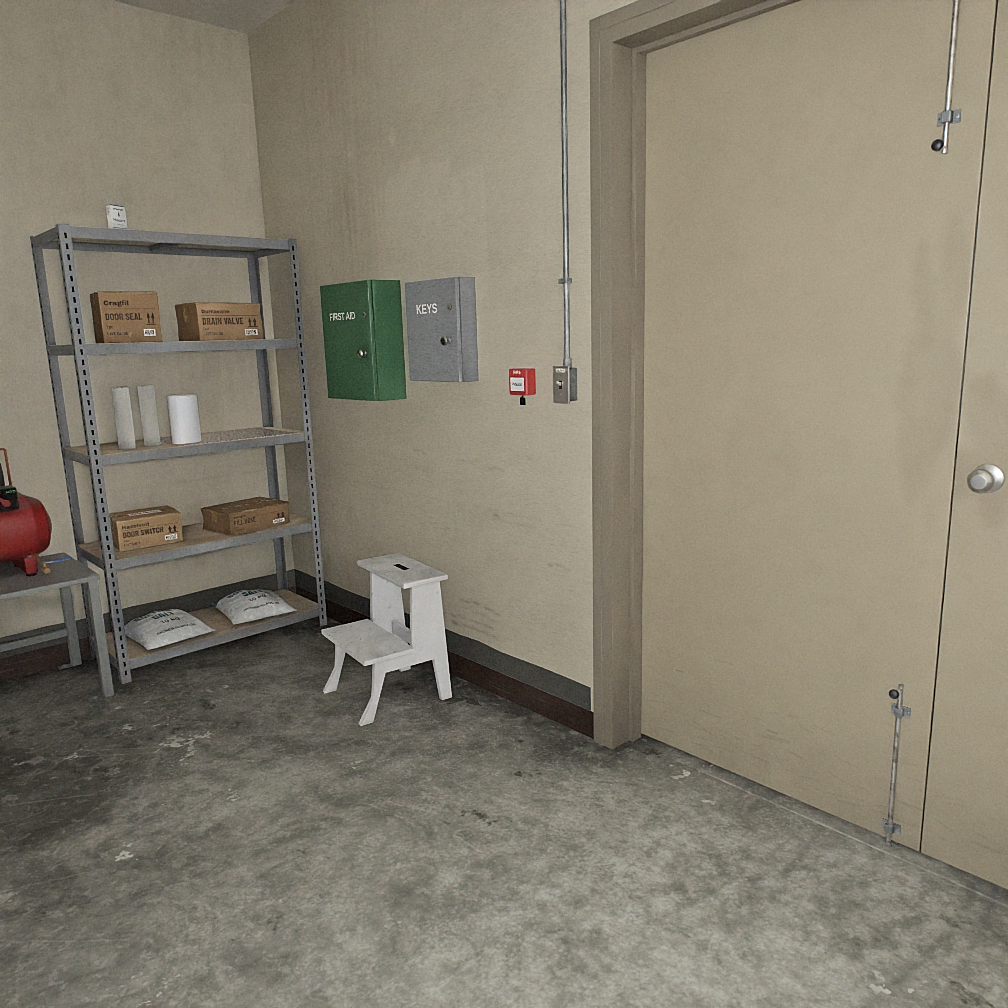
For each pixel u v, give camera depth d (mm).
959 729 1948
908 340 1890
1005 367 1751
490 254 2714
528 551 2817
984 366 1781
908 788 2067
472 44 2615
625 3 2165
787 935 1817
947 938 1794
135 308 3187
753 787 2409
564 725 2822
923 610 1966
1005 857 1918
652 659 2638
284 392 3962
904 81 1806
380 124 3044
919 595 1967
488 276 2739
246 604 3703
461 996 1675
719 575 2390
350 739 2770
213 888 2030
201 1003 1676
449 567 3180
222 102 3629
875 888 1961
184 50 3490
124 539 3320
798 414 2123
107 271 3402
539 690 2891
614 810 2313
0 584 2984
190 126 3549
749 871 2036
